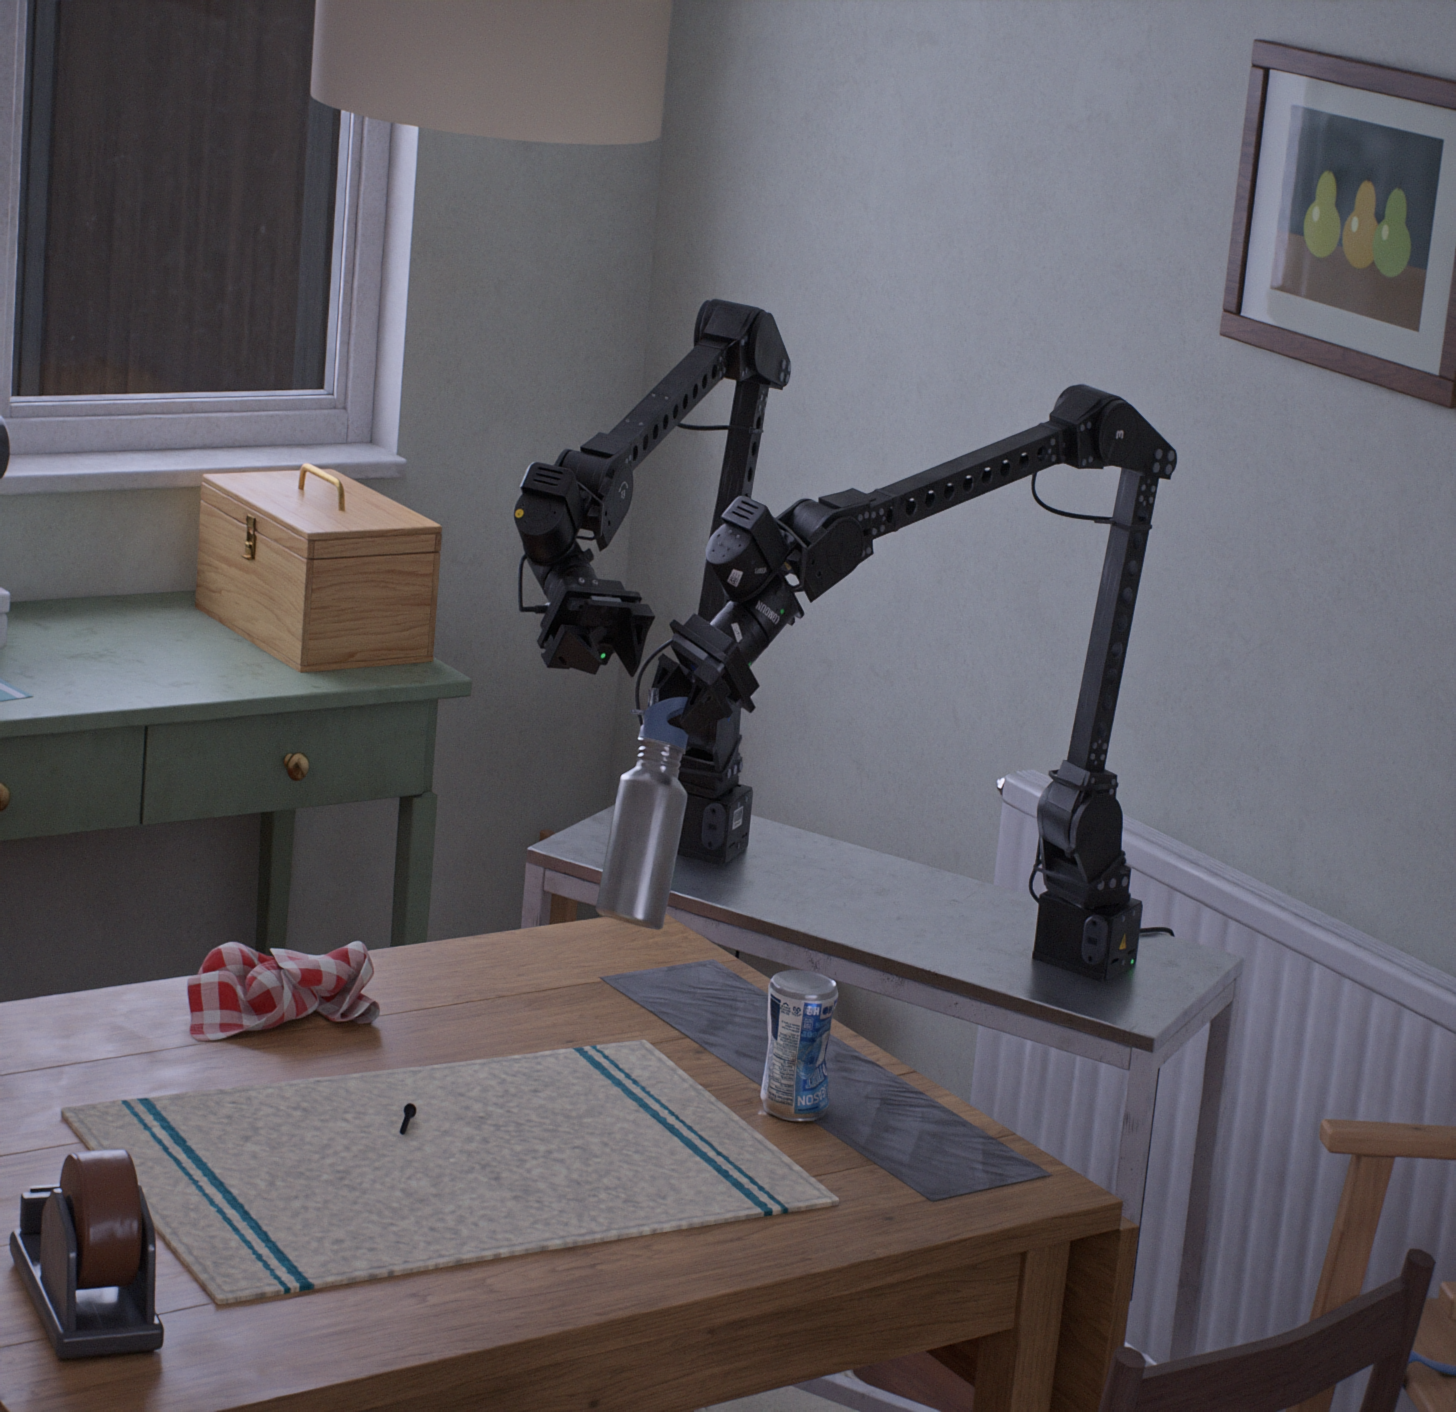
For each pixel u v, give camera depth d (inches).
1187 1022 148.31
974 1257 120.99
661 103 115.19
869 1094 131.94
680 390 147.93
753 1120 128.18
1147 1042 143.99
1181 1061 167.54
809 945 151.02
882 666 190.48
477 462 202.33
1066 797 148.43
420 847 183.28
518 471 204.32
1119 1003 147.21
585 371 205.72
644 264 206.65
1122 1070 171.11
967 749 184.72
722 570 133.78
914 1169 125.56
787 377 156.73
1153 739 172.48
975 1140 128.89
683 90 203.26
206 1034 129.43
